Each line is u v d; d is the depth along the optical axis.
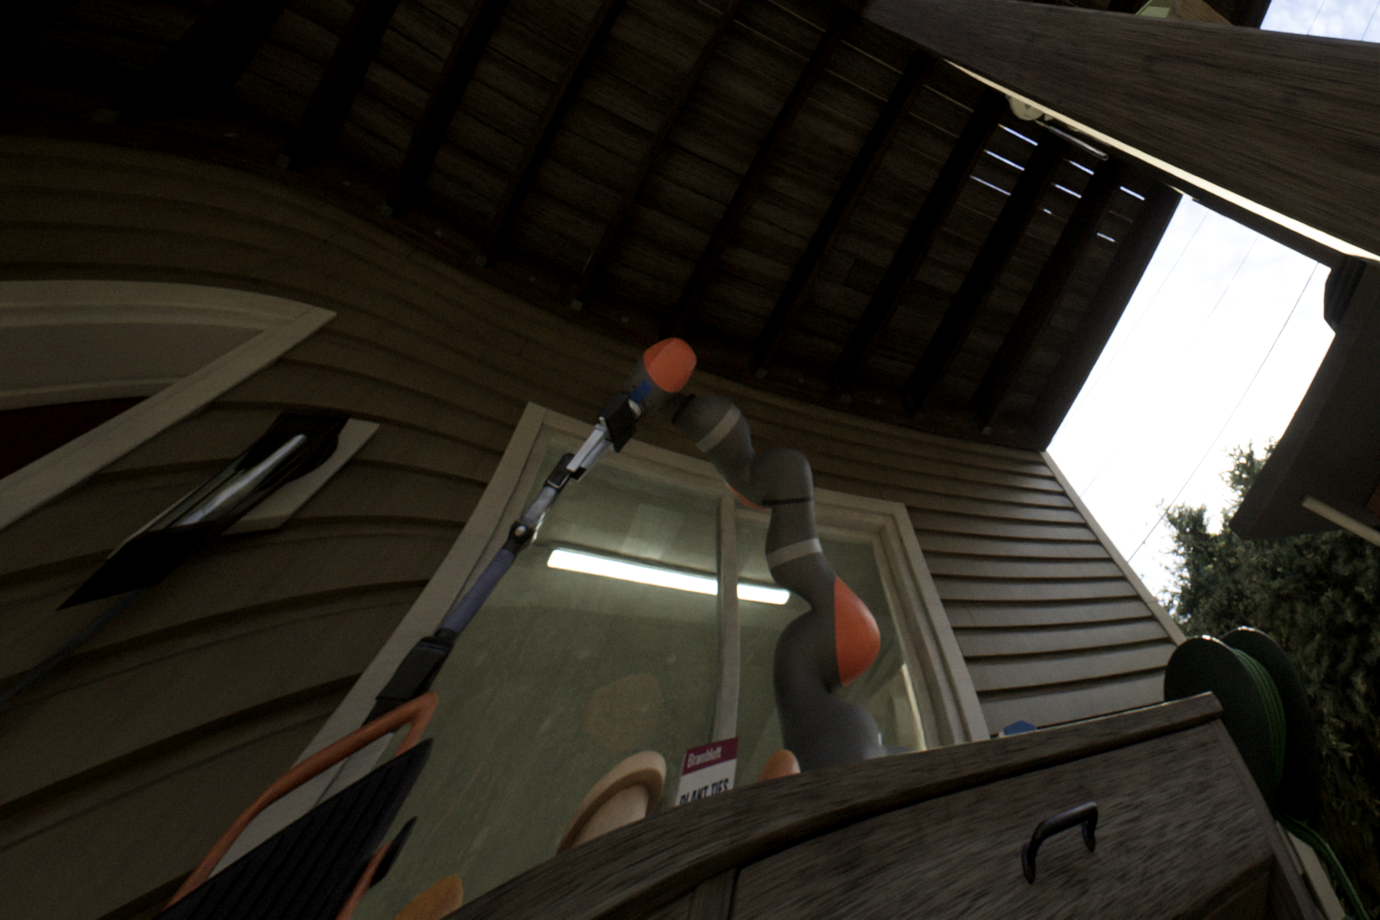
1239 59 0.464
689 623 1.995
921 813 0.568
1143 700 1.326
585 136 2.050
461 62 1.717
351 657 0.761
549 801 1.795
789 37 2.367
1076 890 0.581
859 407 2.325
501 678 1.701
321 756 0.506
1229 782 0.763
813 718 0.756
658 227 2.173
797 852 0.503
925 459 2.264
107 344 0.980
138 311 1.004
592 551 1.821
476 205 1.868
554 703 1.776
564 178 2.017
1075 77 0.659
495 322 1.580
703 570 2.029
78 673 0.719
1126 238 3.110
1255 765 1.058
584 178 2.050
